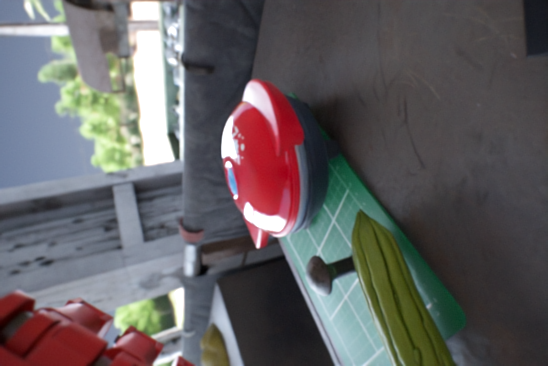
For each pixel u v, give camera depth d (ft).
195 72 1.427
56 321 0.259
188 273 2.903
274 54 1.202
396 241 0.757
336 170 0.965
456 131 0.613
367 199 0.862
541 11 0.417
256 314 2.810
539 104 0.486
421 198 0.713
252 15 1.316
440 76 0.622
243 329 2.720
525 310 0.557
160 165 5.044
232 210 2.327
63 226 4.543
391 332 0.675
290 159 0.820
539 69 0.479
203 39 1.328
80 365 0.225
